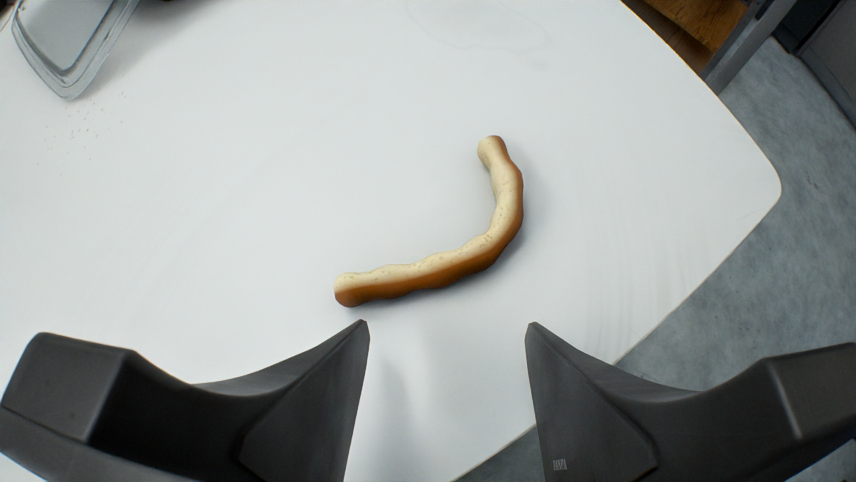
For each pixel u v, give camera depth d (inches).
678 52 47.25
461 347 6.89
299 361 3.77
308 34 9.25
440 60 9.10
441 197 7.85
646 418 2.30
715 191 8.35
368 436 6.28
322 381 3.81
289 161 7.96
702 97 9.39
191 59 8.89
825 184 45.10
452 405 6.54
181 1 9.75
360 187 7.83
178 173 7.75
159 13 9.57
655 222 7.95
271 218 7.51
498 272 7.39
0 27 9.90
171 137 8.05
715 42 38.21
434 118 8.49
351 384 4.88
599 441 2.95
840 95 51.43
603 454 2.84
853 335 36.95
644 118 8.91
